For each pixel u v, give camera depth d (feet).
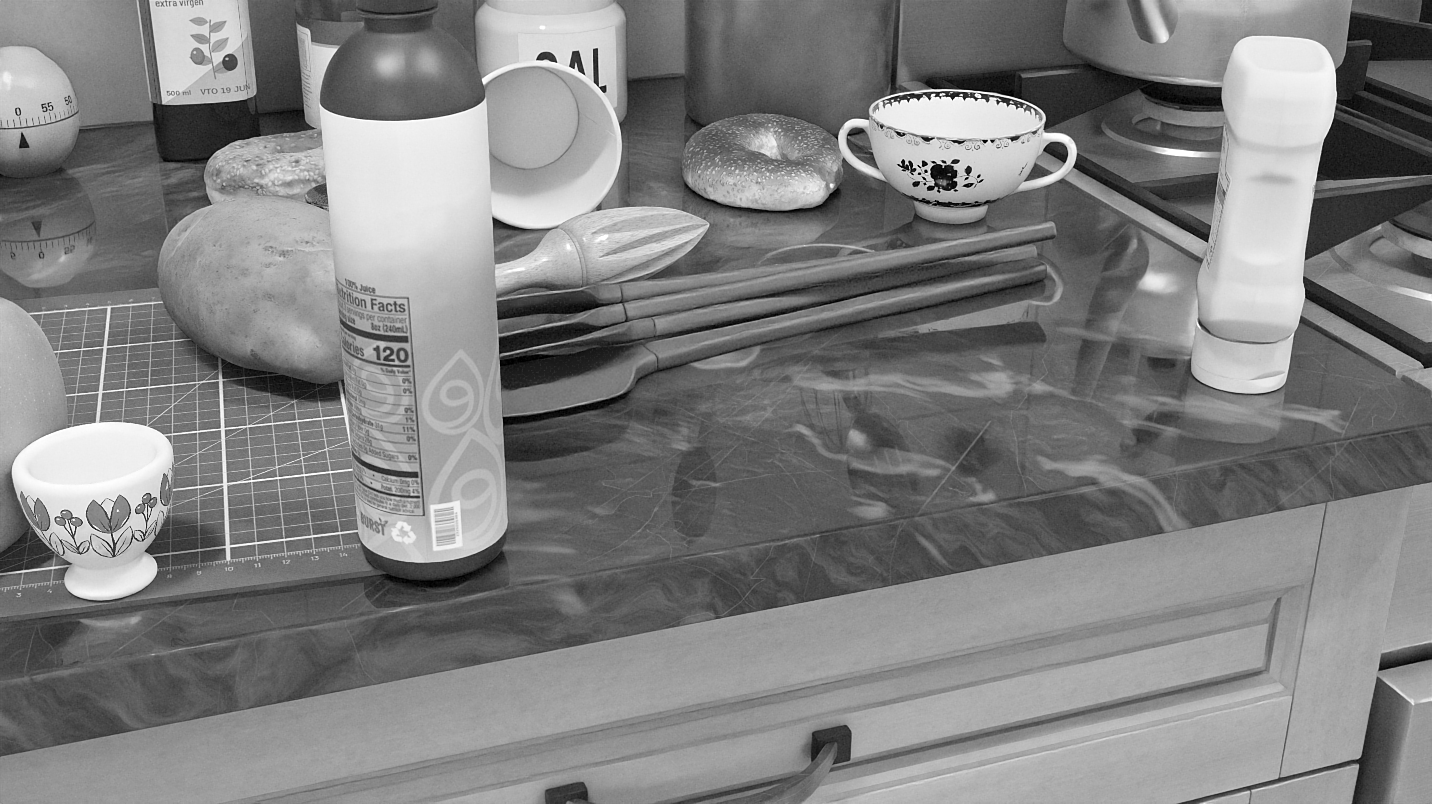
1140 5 3.460
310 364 2.413
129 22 3.637
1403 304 2.982
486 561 2.058
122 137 3.637
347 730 2.116
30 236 3.098
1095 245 3.091
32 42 3.587
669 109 3.851
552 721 2.215
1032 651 2.481
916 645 2.373
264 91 3.787
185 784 2.069
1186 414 2.473
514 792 2.242
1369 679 2.716
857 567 2.200
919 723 2.434
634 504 2.225
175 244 2.522
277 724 2.080
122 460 2.043
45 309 2.775
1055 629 2.449
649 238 2.823
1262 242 2.404
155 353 2.623
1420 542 2.700
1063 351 2.670
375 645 2.006
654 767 2.304
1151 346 2.689
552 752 2.263
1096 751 2.573
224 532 2.139
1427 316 2.935
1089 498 2.287
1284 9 3.509
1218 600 2.542
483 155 1.884
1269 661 2.655
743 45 3.572
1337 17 3.596
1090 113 4.021
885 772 2.464
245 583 2.032
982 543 2.255
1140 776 2.626
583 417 2.452
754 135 3.389
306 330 2.409
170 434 2.379
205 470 2.285
